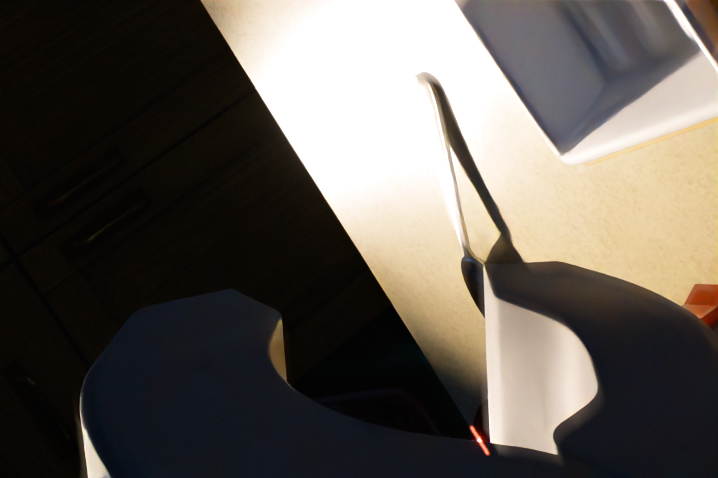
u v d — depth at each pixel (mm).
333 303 2445
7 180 2245
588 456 208
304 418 221
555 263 284
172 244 2343
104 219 2299
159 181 2340
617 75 721
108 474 217
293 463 211
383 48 874
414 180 922
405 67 870
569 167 821
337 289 2460
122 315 2307
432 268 959
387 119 907
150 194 2333
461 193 897
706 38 634
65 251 2270
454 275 947
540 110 728
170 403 227
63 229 2273
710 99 652
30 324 2242
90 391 236
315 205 2446
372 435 216
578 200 830
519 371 261
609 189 809
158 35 2359
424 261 961
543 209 854
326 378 2649
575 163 728
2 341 2224
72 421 2257
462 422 2429
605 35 710
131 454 215
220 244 2375
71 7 2306
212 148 2380
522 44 725
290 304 2416
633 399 220
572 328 242
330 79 924
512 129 836
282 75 956
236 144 2397
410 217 945
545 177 839
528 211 864
